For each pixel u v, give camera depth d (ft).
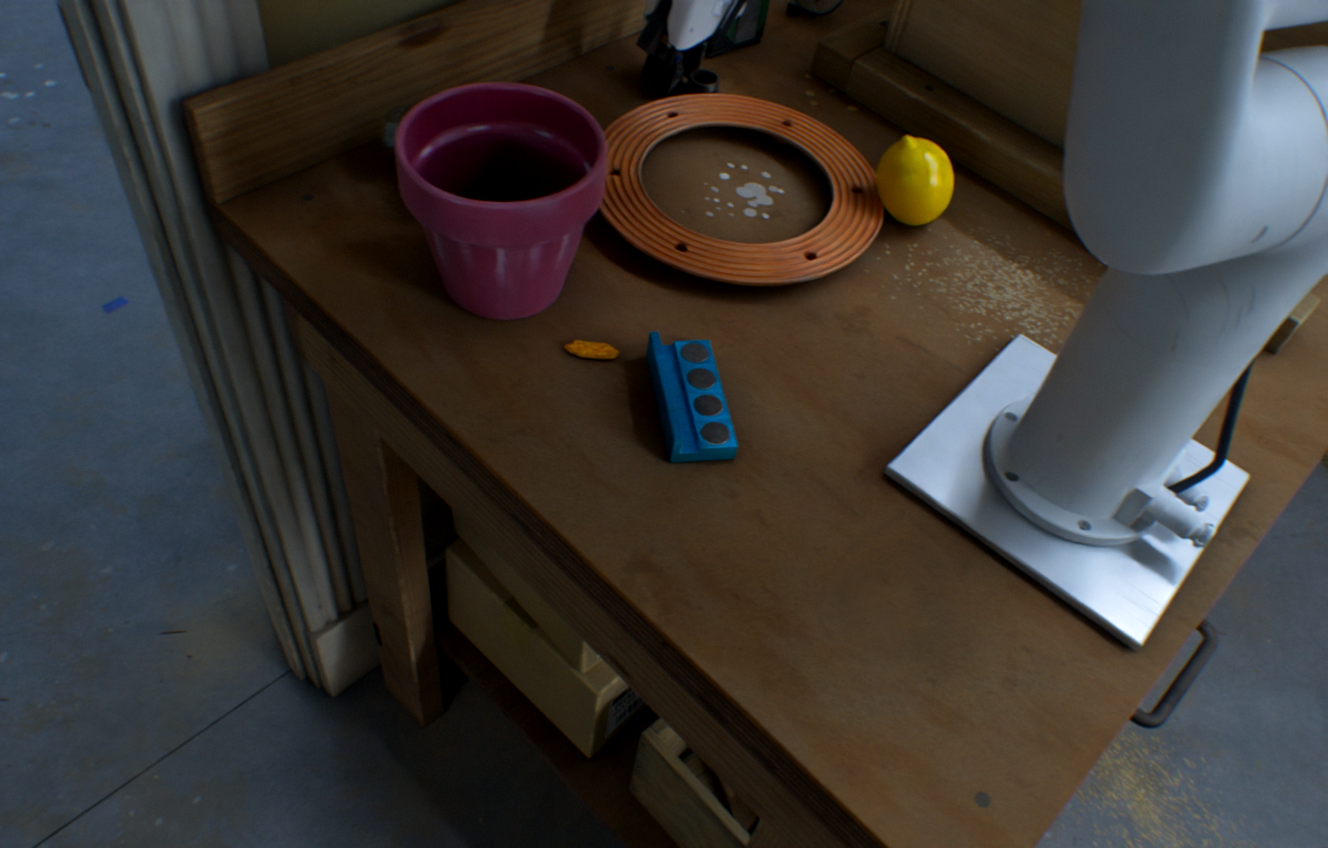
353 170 2.834
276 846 4.412
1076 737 1.991
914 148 2.791
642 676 2.474
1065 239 3.006
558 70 3.267
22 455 5.518
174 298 3.060
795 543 2.207
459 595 4.136
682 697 2.369
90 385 5.868
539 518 2.198
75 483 5.445
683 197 2.926
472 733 4.826
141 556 5.216
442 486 2.810
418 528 3.695
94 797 4.454
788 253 2.717
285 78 2.600
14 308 6.170
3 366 5.883
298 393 3.474
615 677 3.713
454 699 4.923
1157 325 1.885
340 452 3.559
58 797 4.437
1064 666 2.089
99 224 6.711
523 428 2.322
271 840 4.425
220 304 3.016
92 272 6.431
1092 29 1.569
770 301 2.688
